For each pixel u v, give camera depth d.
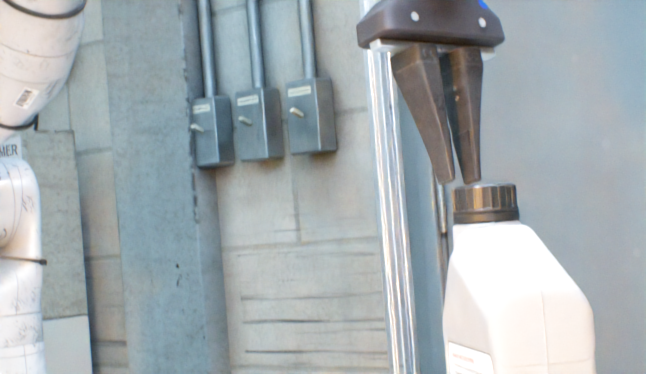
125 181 2.566
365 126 2.218
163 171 2.489
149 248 2.524
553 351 0.802
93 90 2.709
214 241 2.455
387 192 1.931
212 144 2.411
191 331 2.450
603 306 1.924
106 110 2.682
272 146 2.327
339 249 2.266
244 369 2.434
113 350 2.691
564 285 0.807
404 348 1.922
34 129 2.635
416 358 1.936
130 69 2.545
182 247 2.460
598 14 1.914
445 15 0.948
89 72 2.716
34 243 1.449
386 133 1.931
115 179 2.587
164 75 2.479
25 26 1.285
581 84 1.937
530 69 1.996
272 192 2.370
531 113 1.997
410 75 0.937
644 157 1.872
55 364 2.581
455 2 0.957
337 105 2.259
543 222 1.989
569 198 1.957
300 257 2.329
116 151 2.582
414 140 2.129
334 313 2.278
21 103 1.336
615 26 1.896
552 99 1.971
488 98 2.049
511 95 2.020
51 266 2.592
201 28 2.446
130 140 2.552
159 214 2.501
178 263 2.469
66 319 2.605
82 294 2.633
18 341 1.431
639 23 1.870
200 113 2.430
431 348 2.119
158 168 2.499
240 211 2.428
